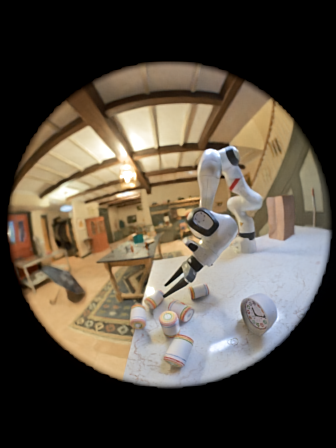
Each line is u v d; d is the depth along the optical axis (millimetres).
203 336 193
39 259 1499
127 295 1395
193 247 326
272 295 233
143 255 1315
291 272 276
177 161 2838
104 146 1582
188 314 258
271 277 318
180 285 305
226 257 635
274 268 360
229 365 90
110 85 486
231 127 1459
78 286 1425
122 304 1331
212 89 690
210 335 190
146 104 821
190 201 5065
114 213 8039
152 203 4880
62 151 1164
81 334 659
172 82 617
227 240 311
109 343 648
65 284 1139
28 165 732
